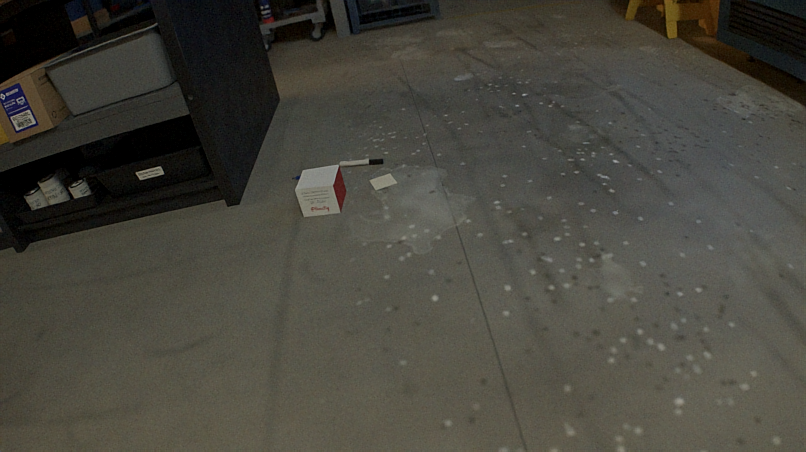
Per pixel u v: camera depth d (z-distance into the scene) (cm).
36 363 85.8
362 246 104.6
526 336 76.1
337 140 155.0
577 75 172.2
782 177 97.6
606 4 275.9
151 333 90.3
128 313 96.9
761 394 56.0
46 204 132.3
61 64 102.0
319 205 116.5
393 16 325.9
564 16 257.6
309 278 98.2
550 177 115.3
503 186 115.4
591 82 164.4
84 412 73.6
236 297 96.5
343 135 157.6
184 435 68.4
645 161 114.2
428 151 137.4
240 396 74.3
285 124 176.6
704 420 55.7
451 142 139.9
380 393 71.5
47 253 126.8
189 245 116.6
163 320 93.4
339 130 161.9
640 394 62.1
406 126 155.1
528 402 65.5
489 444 60.9
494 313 81.7
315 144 155.5
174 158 125.0
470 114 155.1
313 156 147.9
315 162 144.0
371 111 171.8
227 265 106.7
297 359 79.9
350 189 126.5
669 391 61.2
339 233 110.2
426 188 120.5
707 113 131.3
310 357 79.9
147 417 72.0
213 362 81.6
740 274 76.3
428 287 90.2
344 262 100.9
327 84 210.2
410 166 131.6
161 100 110.6
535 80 173.4
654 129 127.6
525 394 66.7
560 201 106.2
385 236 106.3
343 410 69.7
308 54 269.1
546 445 59.0
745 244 82.3
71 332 93.6
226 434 68.0
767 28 134.4
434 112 161.3
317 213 117.9
